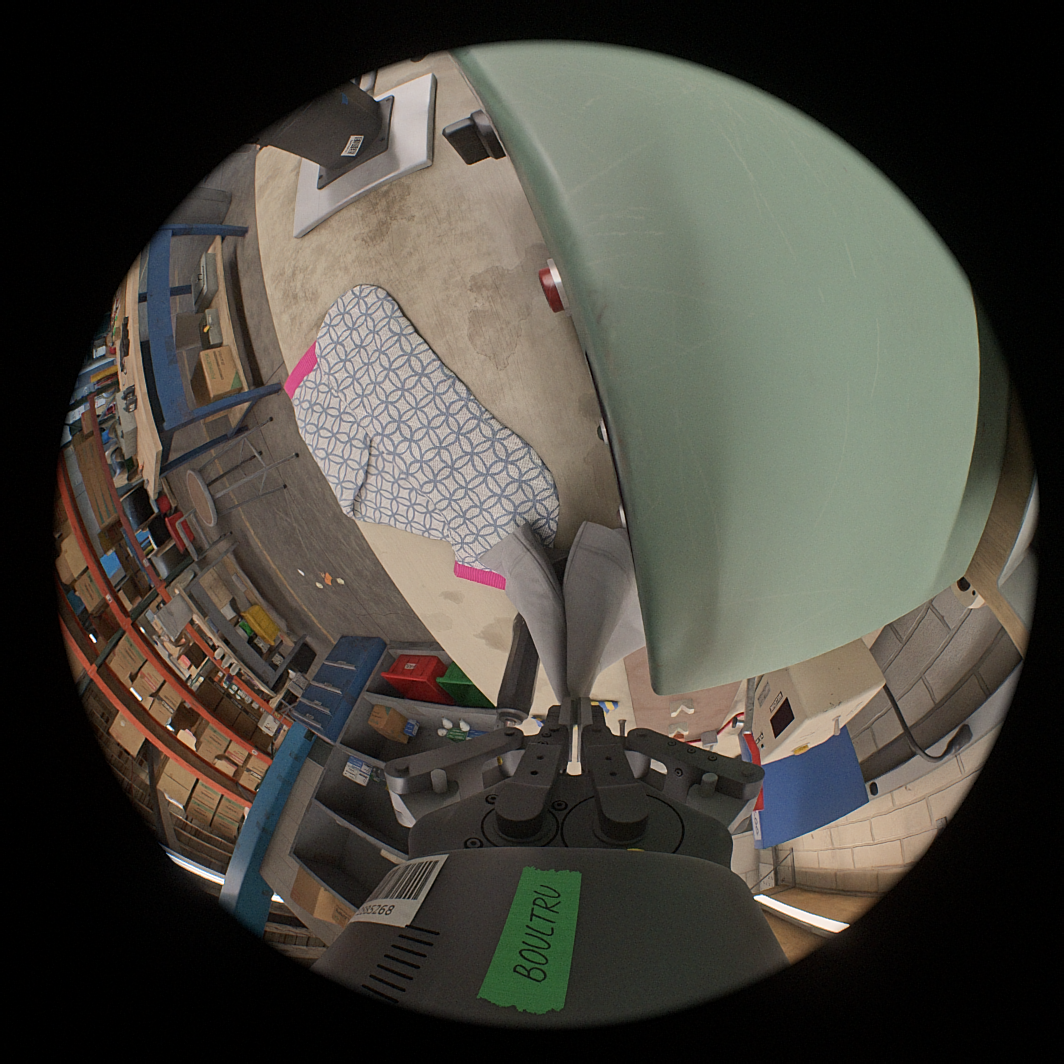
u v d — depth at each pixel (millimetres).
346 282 140
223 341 664
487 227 121
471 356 177
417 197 102
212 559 2260
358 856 805
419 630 1904
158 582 1390
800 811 236
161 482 1537
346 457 208
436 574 294
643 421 53
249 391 820
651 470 59
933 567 52
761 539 63
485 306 156
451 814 51
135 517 1351
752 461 53
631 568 188
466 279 145
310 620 2246
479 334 168
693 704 362
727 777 57
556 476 220
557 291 107
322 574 1761
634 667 314
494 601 304
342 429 200
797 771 310
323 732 1292
